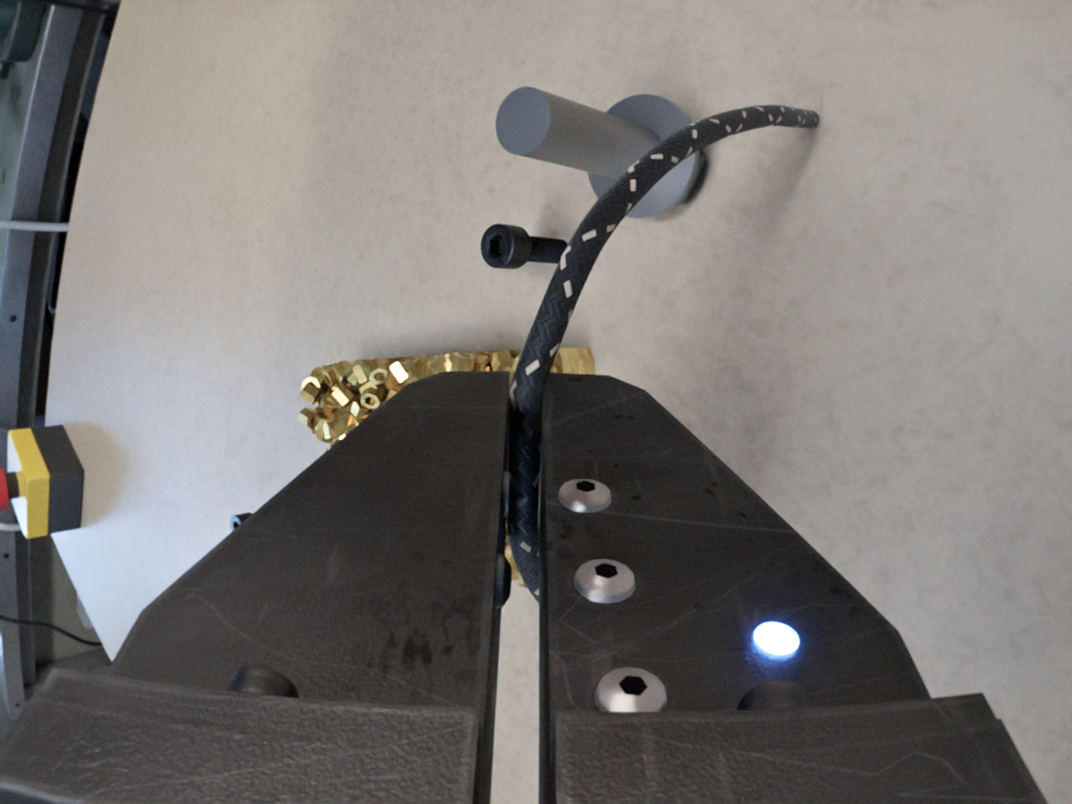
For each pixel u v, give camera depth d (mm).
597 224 111
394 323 297
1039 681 155
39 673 1051
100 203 507
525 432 110
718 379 211
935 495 173
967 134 158
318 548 77
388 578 73
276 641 65
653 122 198
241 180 365
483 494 87
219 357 393
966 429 167
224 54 373
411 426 101
